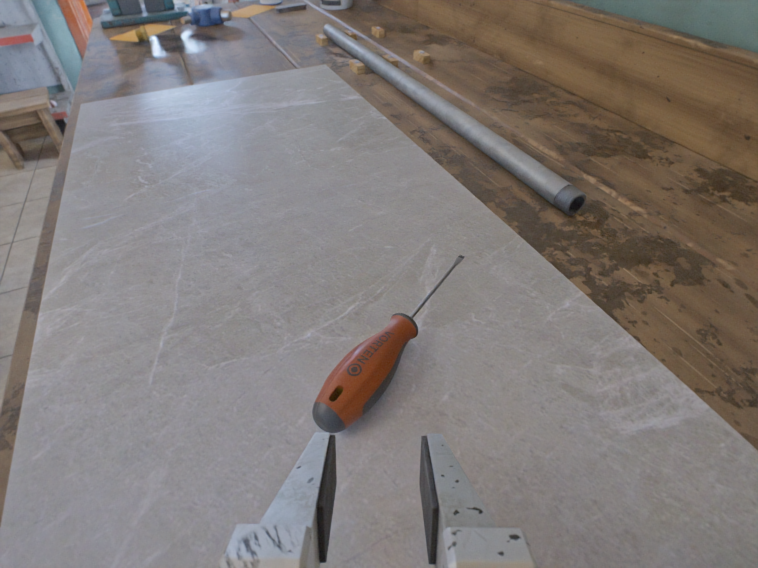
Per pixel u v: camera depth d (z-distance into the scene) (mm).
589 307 268
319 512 117
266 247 317
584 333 253
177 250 316
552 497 186
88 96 557
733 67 365
